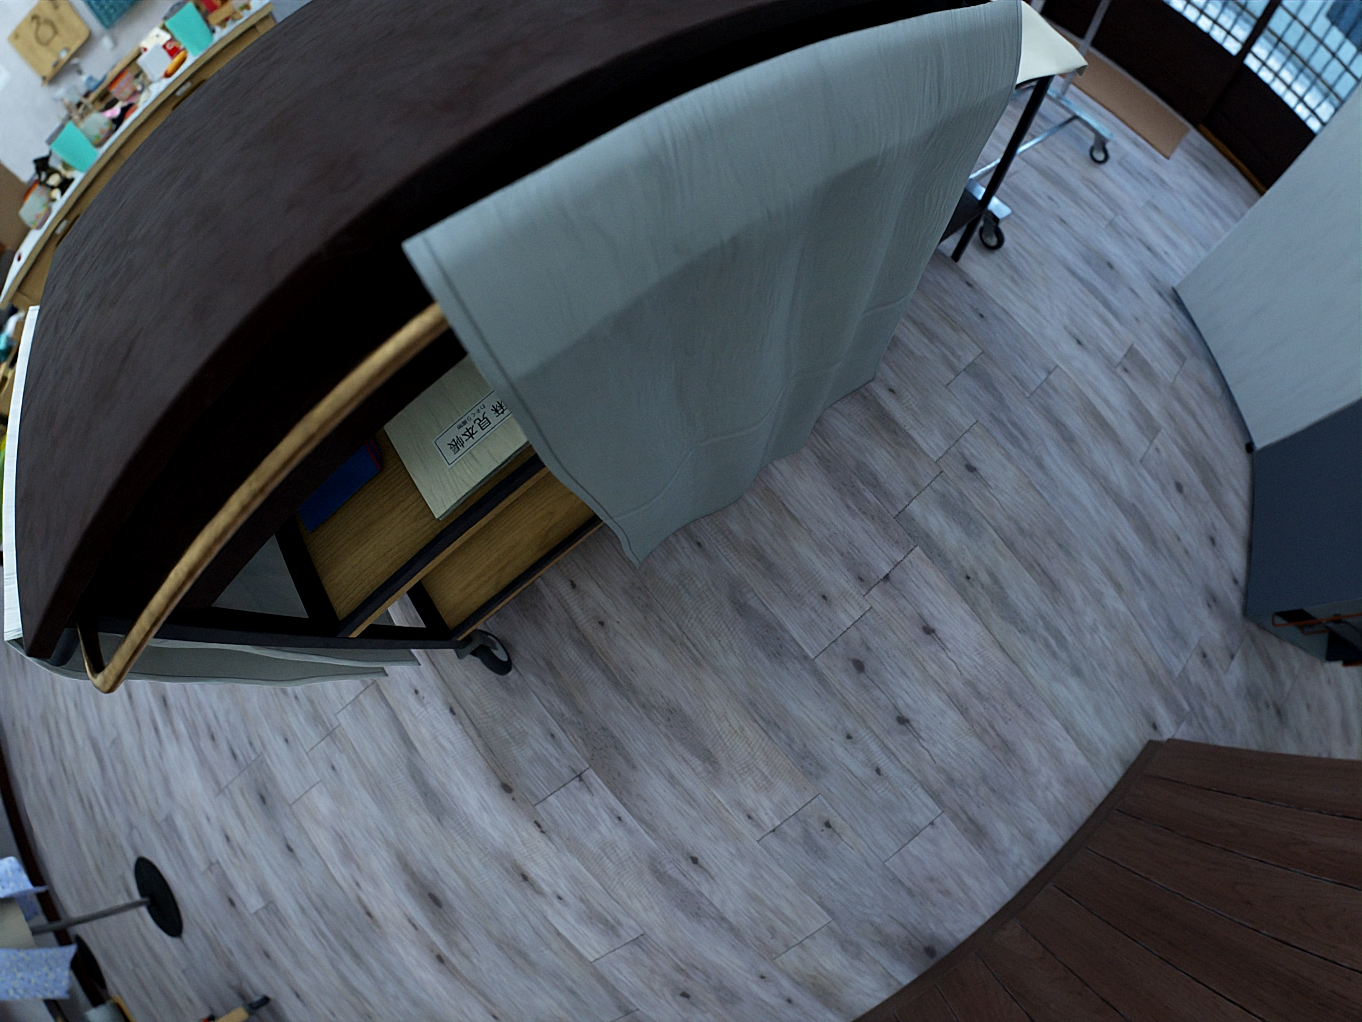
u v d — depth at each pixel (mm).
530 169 263
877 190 331
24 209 488
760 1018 730
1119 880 558
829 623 947
